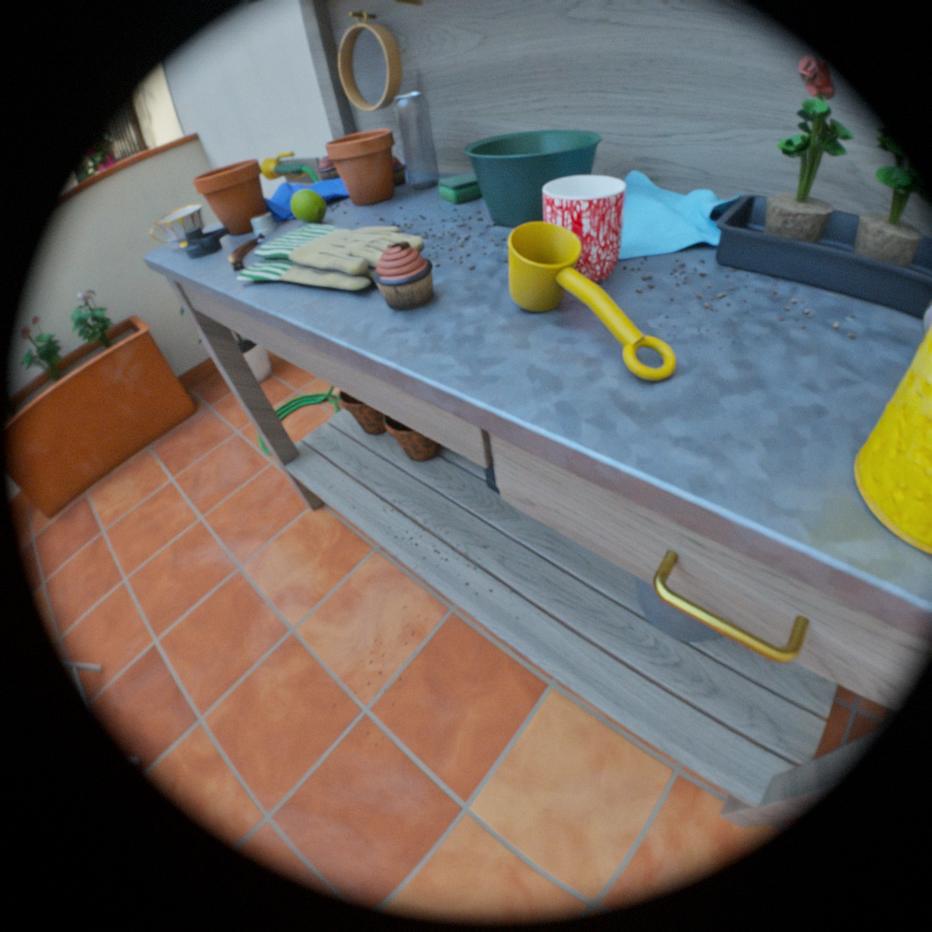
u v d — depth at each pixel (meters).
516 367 0.363
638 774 0.787
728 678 0.710
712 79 0.531
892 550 0.206
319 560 1.240
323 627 1.088
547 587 0.880
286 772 0.840
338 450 1.248
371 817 0.772
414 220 0.695
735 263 0.451
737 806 0.642
